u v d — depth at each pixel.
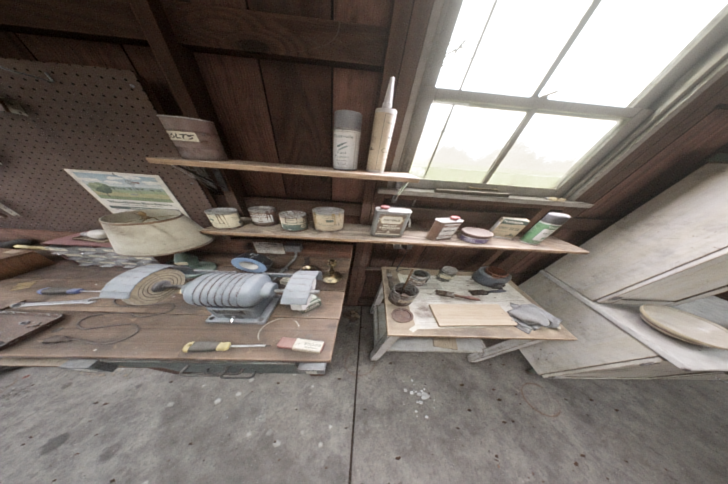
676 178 0.760
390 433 0.836
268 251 0.968
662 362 0.674
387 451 0.784
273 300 0.677
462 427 0.873
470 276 1.045
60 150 0.579
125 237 0.547
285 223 0.667
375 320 1.218
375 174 0.506
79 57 0.501
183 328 0.562
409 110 0.525
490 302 0.857
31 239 0.905
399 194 0.678
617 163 0.638
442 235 0.709
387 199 0.856
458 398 0.980
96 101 0.486
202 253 0.954
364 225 0.825
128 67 0.516
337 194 0.822
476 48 0.481
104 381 0.933
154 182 0.658
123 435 0.769
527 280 1.206
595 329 0.843
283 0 0.430
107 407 0.845
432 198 0.745
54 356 0.467
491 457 0.790
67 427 0.778
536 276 1.152
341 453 0.769
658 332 0.723
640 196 0.826
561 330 0.737
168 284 0.537
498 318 0.751
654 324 0.705
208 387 0.943
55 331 0.523
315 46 0.458
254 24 0.432
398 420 0.879
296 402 0.913
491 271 1.007
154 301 0.521
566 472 0.767
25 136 0.549
